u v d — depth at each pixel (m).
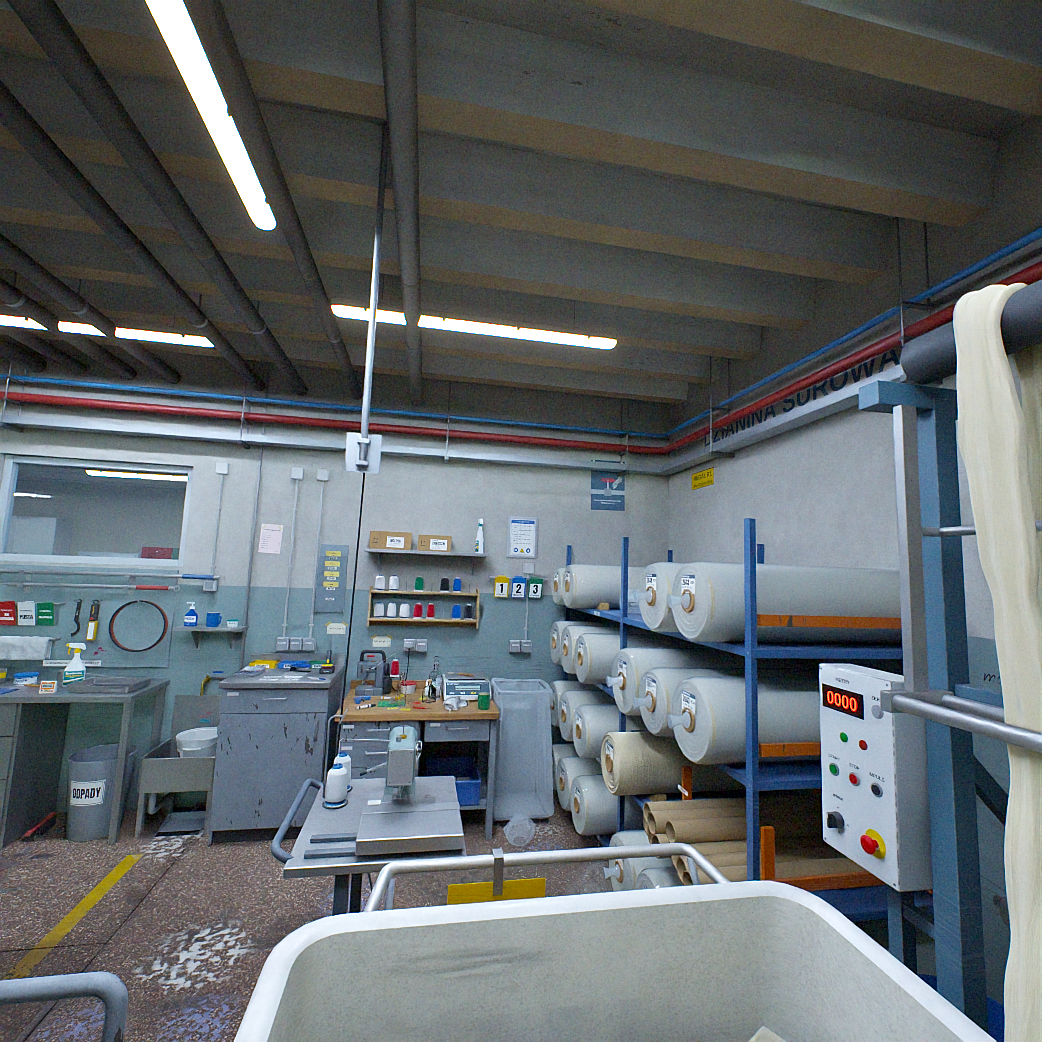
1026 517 0.908
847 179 1.874
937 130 1.927
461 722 3.314
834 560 2.644
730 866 1.904
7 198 2.187
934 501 1.210
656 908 1.127
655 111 1.731
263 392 3.936
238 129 1.579
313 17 1.529
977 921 1.111
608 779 2.718
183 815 3.399
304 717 3.236
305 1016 0.949
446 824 1.461
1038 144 1.842
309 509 3.914
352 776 3.162
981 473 0.983
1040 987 0.737
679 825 2.061
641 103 1.721
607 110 1.702
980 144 1.964
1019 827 0.840
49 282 2.506
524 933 1.069
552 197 2.137
